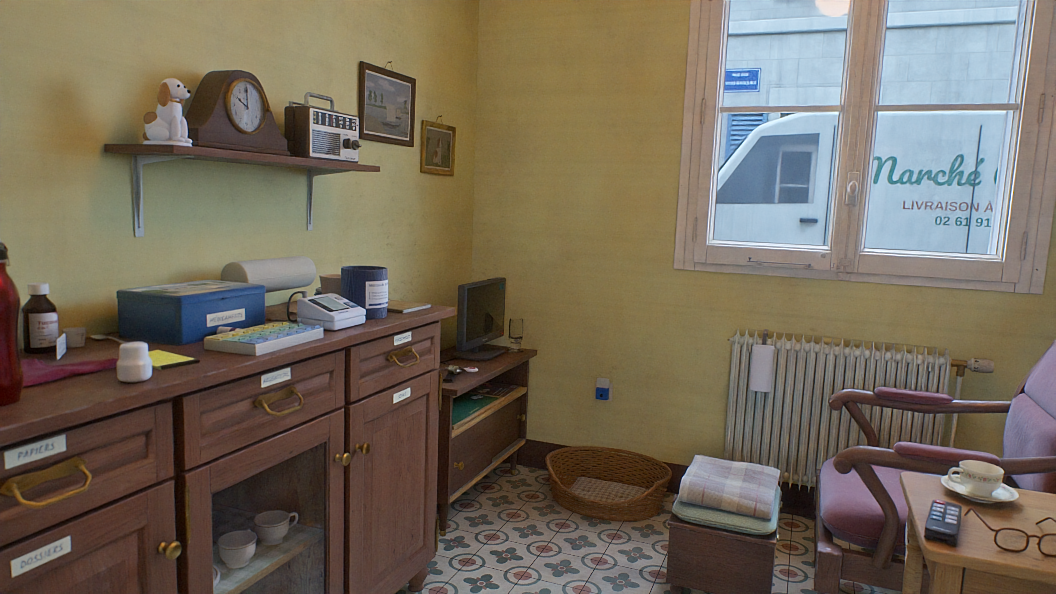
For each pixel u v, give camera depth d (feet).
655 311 9.773
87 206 4.973
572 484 10.027
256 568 5.113
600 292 10.032
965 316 8.421
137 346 3.862
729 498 6.907
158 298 4.847
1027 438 6.220
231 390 4.416
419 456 6.723
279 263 6.303
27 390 3.669
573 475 10.463
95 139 4.987
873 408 8.626
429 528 7.025
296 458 5.777
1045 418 6.036
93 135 4.971
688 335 9.643
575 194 10.012
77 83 4.834
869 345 8.835
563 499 9.279
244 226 6.364
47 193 4.707
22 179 4.551
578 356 10.255
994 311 8.307
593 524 8.891
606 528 8.795
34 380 3.752
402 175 8.722
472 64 10.203
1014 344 8.269
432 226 9.516
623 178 9.739
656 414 9.924
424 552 6.971
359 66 7.737
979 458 5.550
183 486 4.150
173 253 5.678
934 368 8.305
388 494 6.259
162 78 5.450
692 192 9.389
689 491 7.014
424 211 9.288
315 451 5.698
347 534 5.756
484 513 9.085
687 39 9.237
